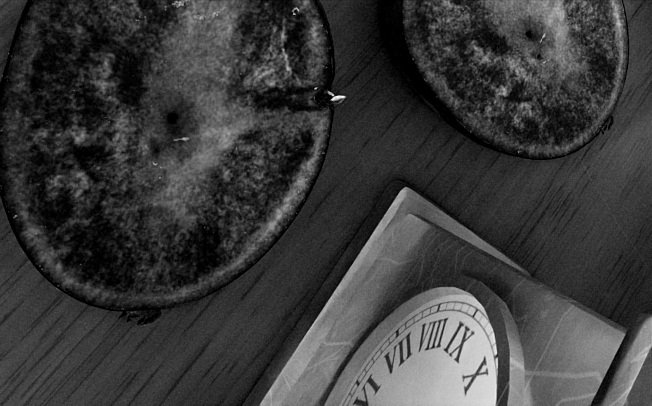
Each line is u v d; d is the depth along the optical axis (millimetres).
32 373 173
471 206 235
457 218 232
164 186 162
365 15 220
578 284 255
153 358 186
